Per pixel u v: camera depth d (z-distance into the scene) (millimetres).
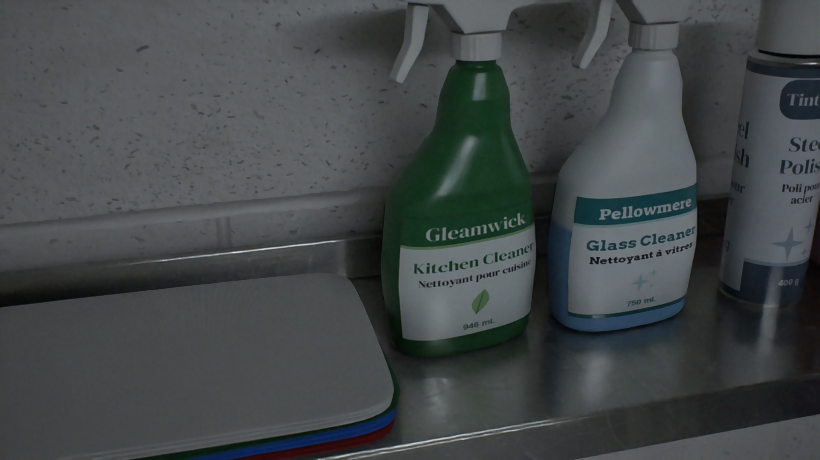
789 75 580
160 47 613
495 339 592
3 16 580
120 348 562
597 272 588
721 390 541
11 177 619
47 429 476
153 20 606
